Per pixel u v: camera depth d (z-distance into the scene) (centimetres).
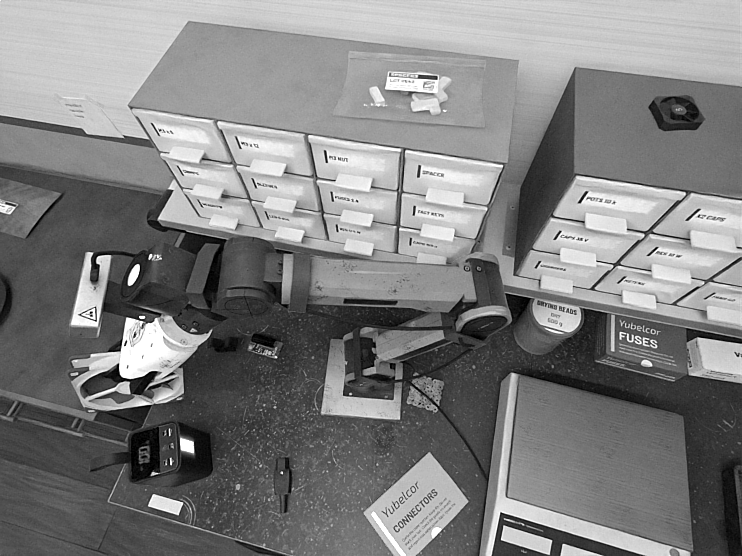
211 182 56.8
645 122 43.8
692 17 44.3
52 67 72.7
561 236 49.4
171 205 67.5
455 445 78.1
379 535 67.5
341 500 74.4
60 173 104.0
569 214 46.0
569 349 86.1
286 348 88.0
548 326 76.0
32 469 158.4
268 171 49.1
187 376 85.8
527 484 65.5
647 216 43.5
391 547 66.7
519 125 60.9
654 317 57.1
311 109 46.2
